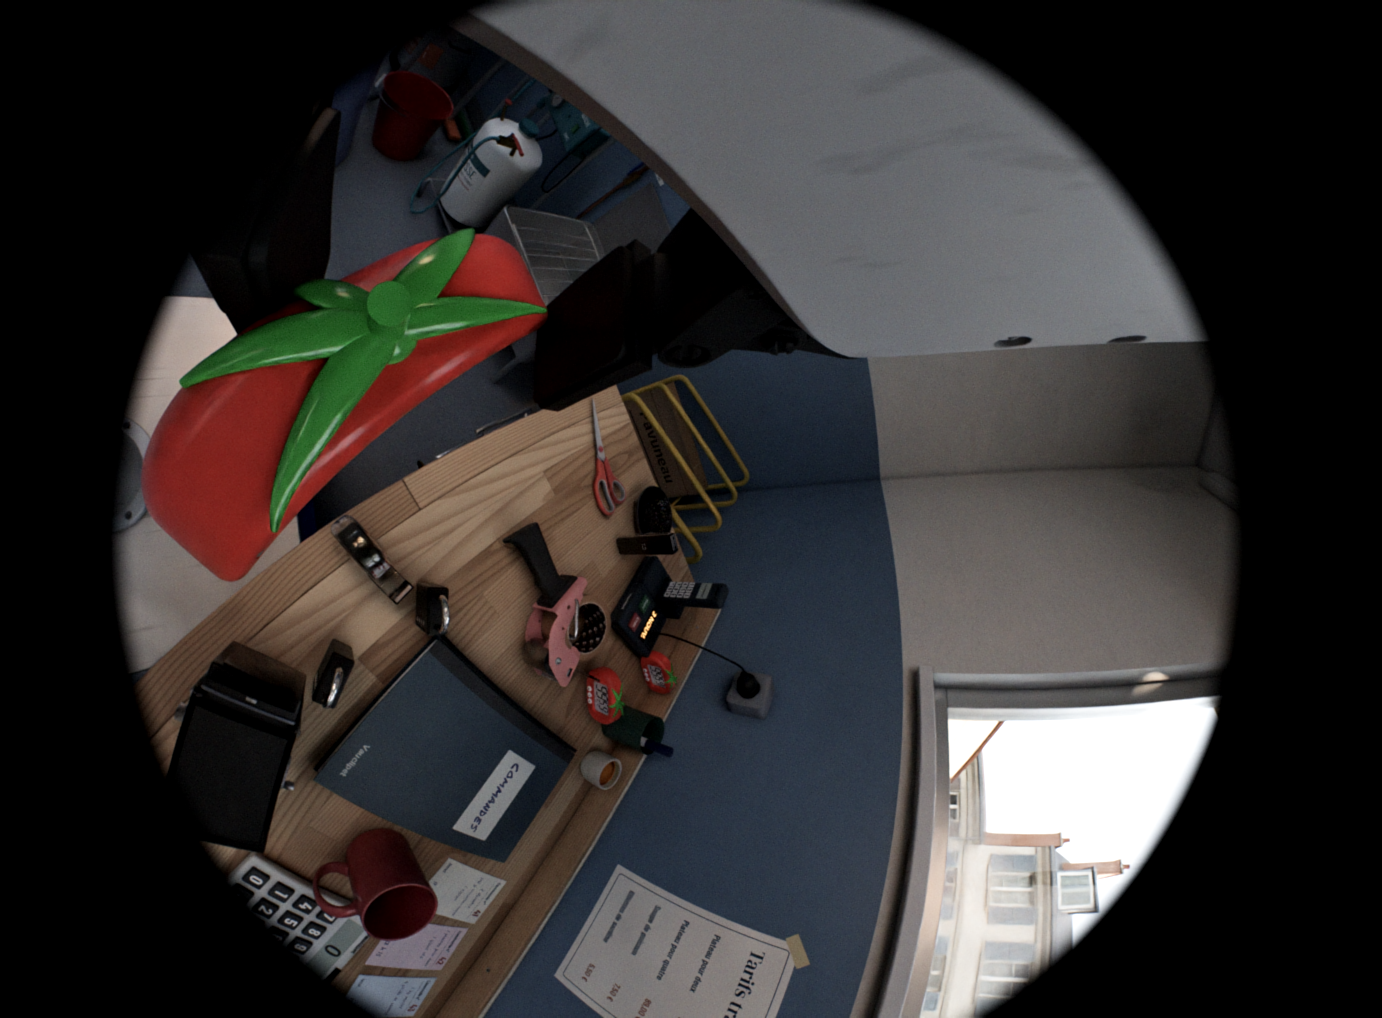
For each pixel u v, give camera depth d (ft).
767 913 0.837
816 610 2.290
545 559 1.319
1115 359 1.375
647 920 0.912
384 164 1.671
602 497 1.825
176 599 0.361
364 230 1.822
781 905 0.850
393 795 0.698
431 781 0.828
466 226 2.600
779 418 3.749
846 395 3.213
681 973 0.679
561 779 1.416
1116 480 1.708
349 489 2.238
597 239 3.163
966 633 1.574
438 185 2.131
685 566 2.589
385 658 0.834
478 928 0.792
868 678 1.663
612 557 1.881
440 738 0.899
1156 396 1.203
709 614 2.598
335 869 0.443
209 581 0.475
